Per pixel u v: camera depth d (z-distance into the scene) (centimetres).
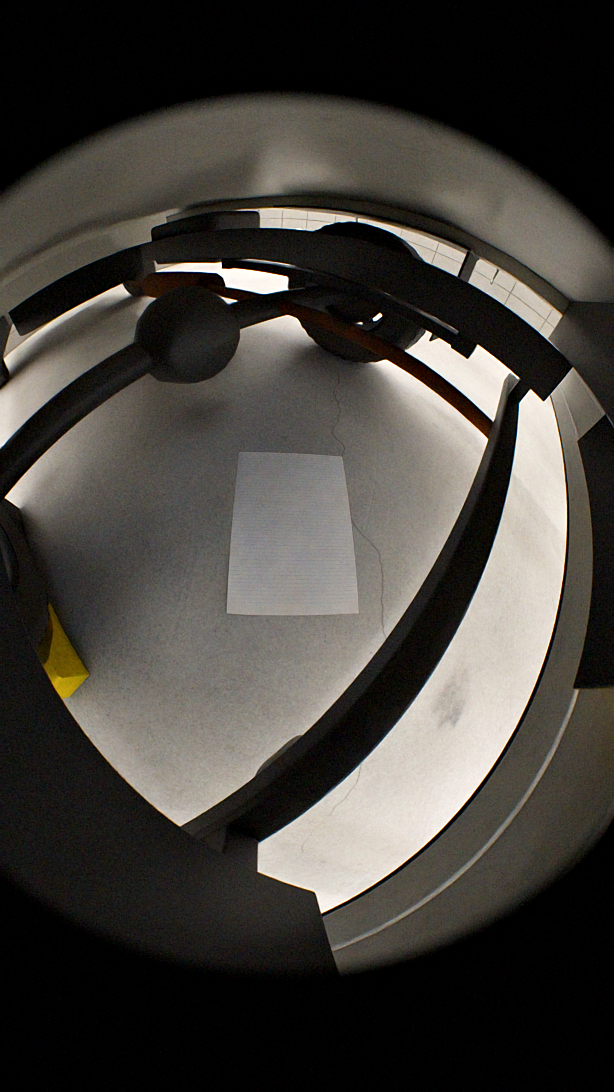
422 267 24.4
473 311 25.0
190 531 50.8
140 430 60.8
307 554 50.3
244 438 60.5
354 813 29.7
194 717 37.5
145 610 44.2
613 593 5.9
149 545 49.1
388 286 32.6
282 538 51.3
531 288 18.5
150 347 31.2
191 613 44.8
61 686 30.2
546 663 12.0
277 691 40.5
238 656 42.5
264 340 81.4
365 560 50.6
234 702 39.2
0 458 22.0
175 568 47.7
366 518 54.2
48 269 37.5
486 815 5.6
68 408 27.6
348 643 44.3
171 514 51.9
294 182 17.3
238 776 33.3
